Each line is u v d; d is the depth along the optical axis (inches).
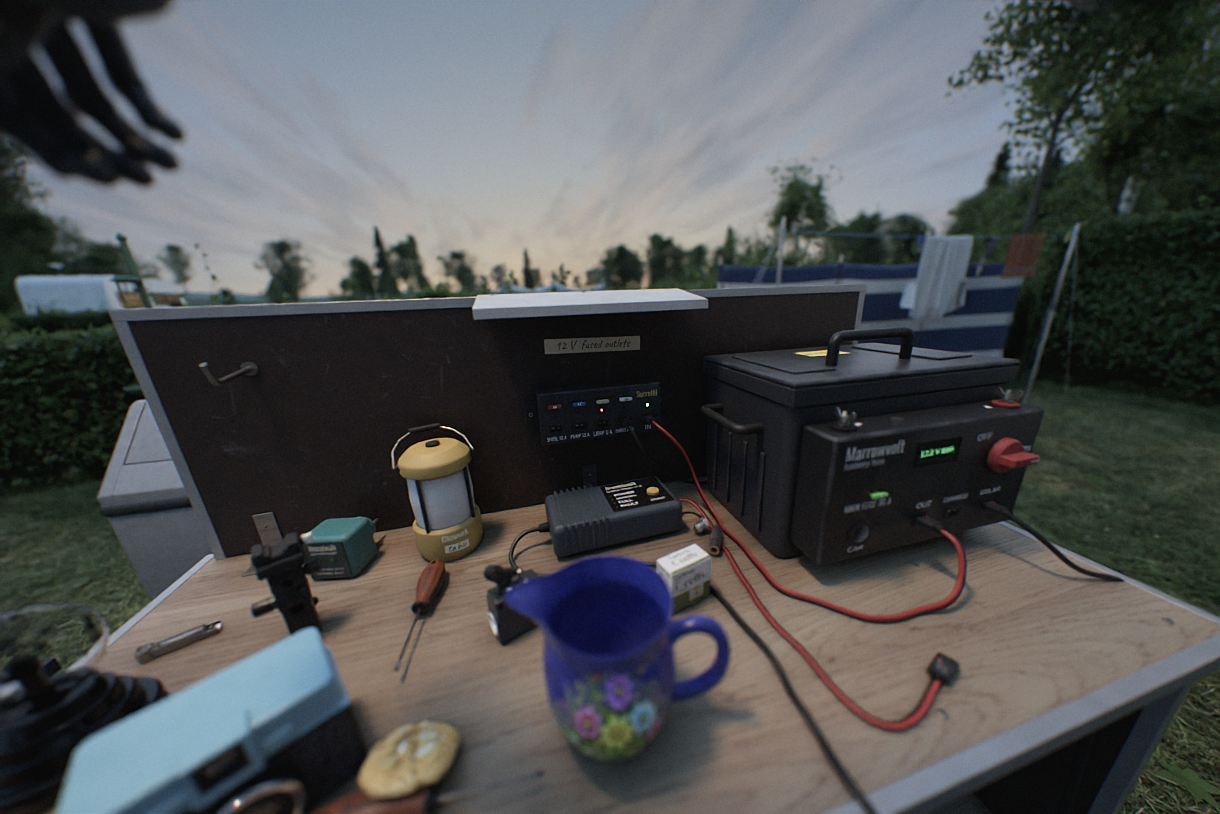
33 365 81.77
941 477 16.91
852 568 18.07
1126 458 90.15
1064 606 15.52
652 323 23.34
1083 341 142.33
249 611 16.85
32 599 58.35
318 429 20.01
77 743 10.72
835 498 15.60
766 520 19.12
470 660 14.15
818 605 15.99
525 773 10.71
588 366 23.01
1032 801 20.34
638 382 23.06
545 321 21.59
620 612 13.17
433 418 21.43
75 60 6.84
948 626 14.81
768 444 18.12
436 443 19.01
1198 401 122.68
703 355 24.91
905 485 16.45
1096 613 15.14
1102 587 16.40
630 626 13.18
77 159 6.85
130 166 7.35
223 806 8.47
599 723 9.37
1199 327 117.59
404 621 16.01
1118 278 131.24
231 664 14.35
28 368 81.33
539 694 12.84
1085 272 139.89
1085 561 17.90
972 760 10.59
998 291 133.23
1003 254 275.55
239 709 9.24
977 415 16.79
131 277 71.81
